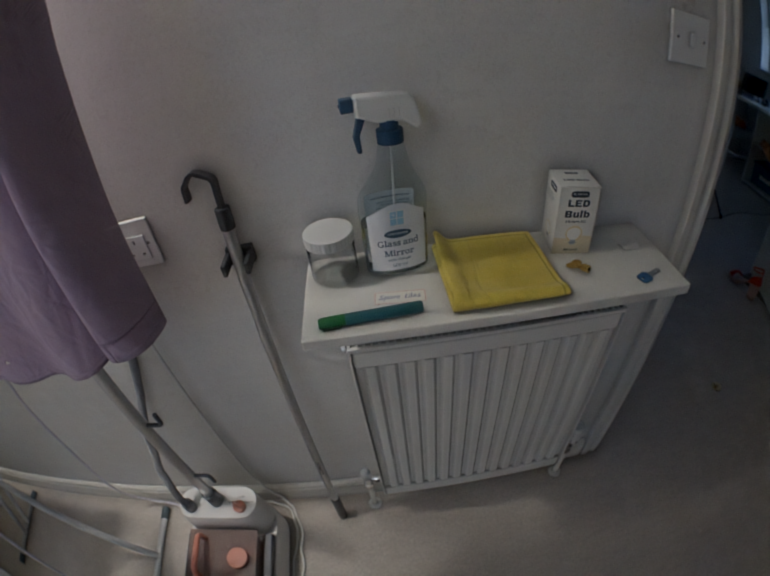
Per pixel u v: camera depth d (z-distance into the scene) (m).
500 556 0.983
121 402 0.623
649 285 0.514
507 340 0.662
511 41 0.442
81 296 0.294
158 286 0.623
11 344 0.367
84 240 0.291
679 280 0.516
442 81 0.472
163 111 0.447
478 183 0.572
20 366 0.389
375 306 0.529
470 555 0.997
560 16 0.420
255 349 0.741
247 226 0.575
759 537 0.794
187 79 0.427
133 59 0.394
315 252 0.525
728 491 0.967
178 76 0.422
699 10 0.394
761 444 1.053
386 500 1.153
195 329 0.693
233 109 0.463
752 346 1.402
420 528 1.075
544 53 0.453
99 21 0.347
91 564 0.933
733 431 1.130
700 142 0.544
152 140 0.469
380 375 0.697
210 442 0.943
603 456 1.175
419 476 0.967
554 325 0.653
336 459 1.042
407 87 0.474
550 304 0.504
